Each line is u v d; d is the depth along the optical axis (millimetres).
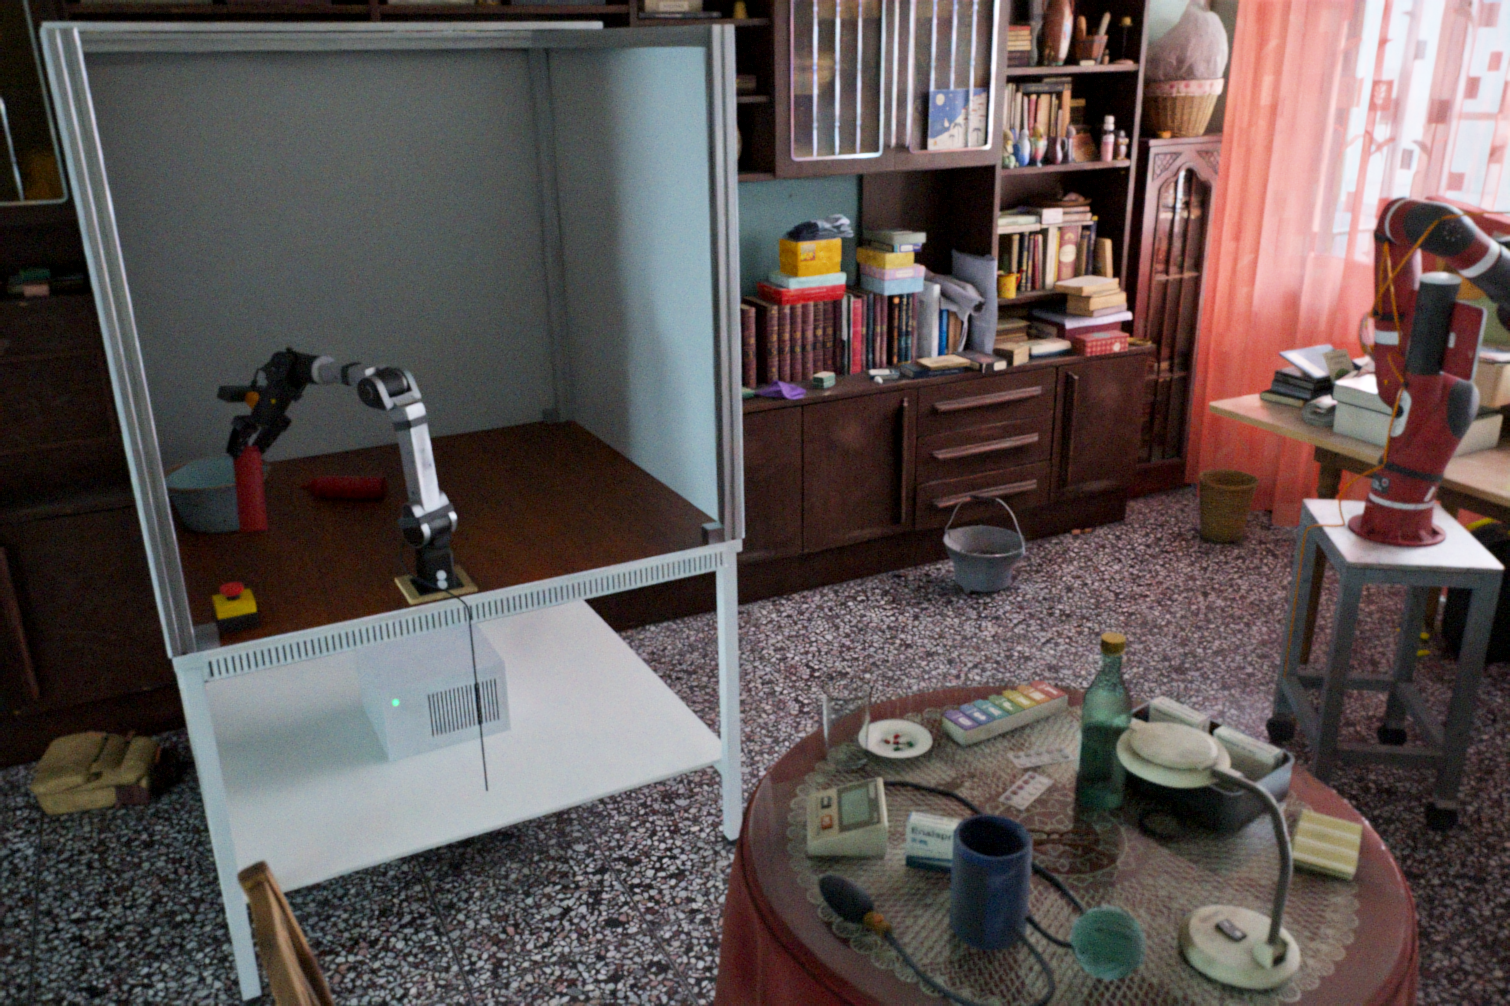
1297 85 4446
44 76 3102
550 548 2737
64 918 2841
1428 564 2845
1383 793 3222
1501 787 3243
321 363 2499
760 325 4281
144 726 3565
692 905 2839
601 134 3085
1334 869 1710
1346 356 3818
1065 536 4892
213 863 3018
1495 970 2619
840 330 4356
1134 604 4301
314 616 2429
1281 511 4854
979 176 4521
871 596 4393
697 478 2934
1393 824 3097
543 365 3612
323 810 2813
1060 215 4696
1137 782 1904
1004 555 4279
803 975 1580
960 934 1596
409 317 3393
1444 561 2859
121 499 3312
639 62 2813
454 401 3521
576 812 3188
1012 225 4618
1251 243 4830
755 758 3413
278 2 3319
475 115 3317
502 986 2608
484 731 3091
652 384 3078
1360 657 3917
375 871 2976
